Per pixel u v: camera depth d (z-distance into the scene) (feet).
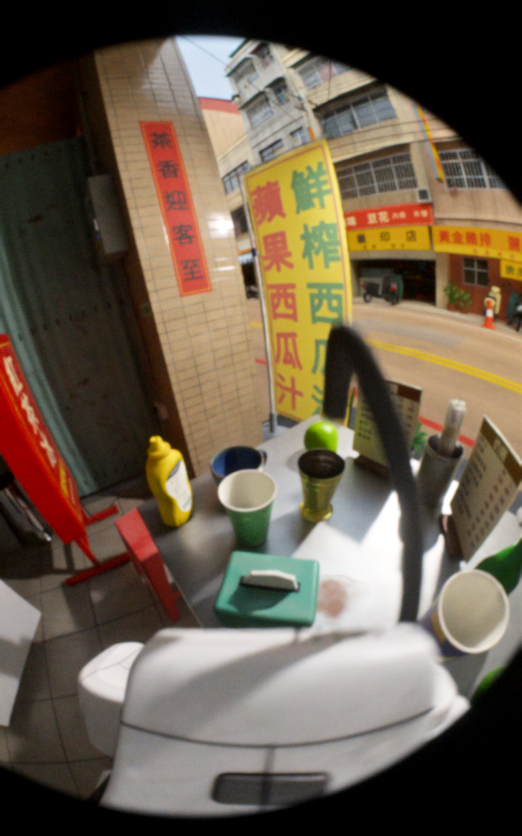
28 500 4.425
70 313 4.196
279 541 1.445
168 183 2.564
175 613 3.003
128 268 3.534
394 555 1.119
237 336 3.895
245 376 4.235
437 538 1.079
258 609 0.884
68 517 3.251
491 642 0.280
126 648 0.425
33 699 1.941
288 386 4.816
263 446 2.306
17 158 2.435
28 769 0.914
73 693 2.122
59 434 4.957
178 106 1.967
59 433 4.949
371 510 1.433
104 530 4.851
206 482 2.055
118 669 0.340
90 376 4.805
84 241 3.722
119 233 2.897
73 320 4.268
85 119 2.152
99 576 3.906
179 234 2.943
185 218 2.871
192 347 3.677
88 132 2.318
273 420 5.616
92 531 4.869
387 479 1.597
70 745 1.419
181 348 3.617
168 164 2.427
